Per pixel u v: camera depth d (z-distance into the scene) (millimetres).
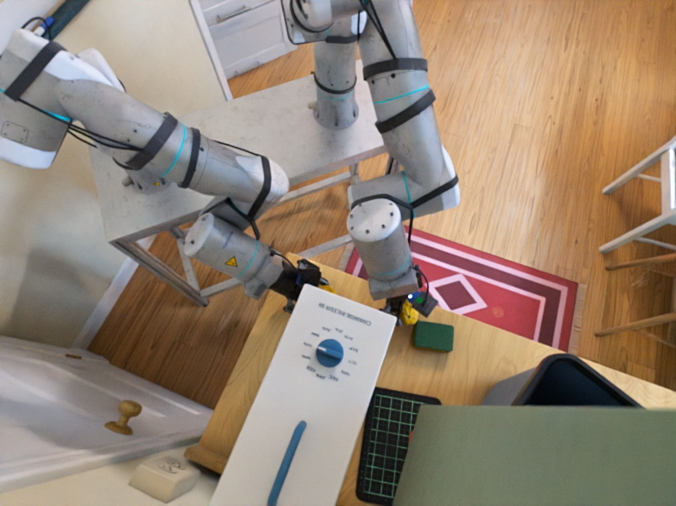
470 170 2232
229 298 1958
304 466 516
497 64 2543
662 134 2312
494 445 288
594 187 2179
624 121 2352
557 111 2388
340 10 620
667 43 2596
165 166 656
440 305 1926
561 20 2692
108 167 1249
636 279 1970
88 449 659
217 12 2125
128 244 1202
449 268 1999
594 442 181
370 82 665
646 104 2400
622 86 2458
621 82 2471
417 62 631
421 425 552
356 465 866
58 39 1260
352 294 1017
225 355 1850
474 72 2518
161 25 1653
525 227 2089
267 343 971
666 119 2354
